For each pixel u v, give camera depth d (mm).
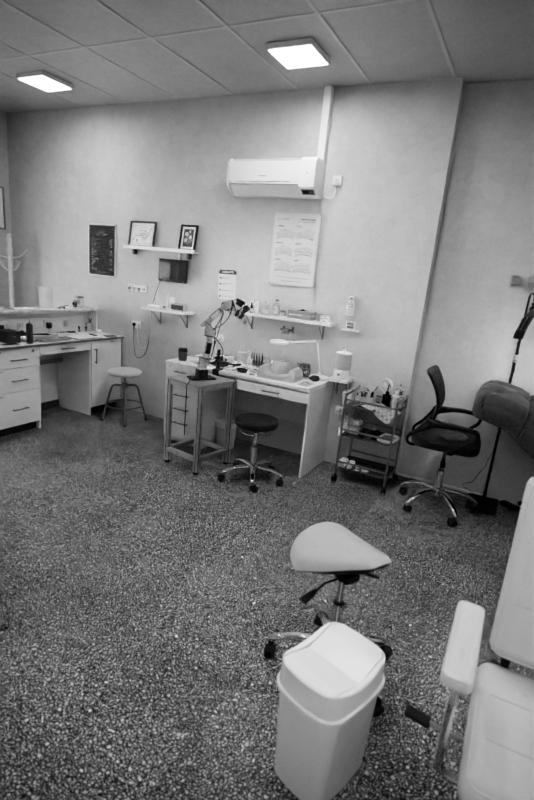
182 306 4766
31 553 2728
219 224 4557
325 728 1454
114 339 5264
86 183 5177
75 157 5177
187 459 3981
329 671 1547
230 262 4581
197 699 1909
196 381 3891
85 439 4494
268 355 4586
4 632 2150
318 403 4111
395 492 3987
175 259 4783
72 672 1978
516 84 3430
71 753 1657
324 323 4088
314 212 4130
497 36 2875
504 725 1284
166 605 2417
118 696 1889
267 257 4402
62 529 2995
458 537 3357
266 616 2407
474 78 3473
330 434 4452
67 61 3866
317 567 1895
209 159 4477
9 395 4292
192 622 2318
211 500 3550
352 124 3859
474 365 3902
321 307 4262
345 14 2798
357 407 3903
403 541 3235
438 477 3708
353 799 1596
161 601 2442
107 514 3219
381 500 3816
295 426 4599
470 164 3650
